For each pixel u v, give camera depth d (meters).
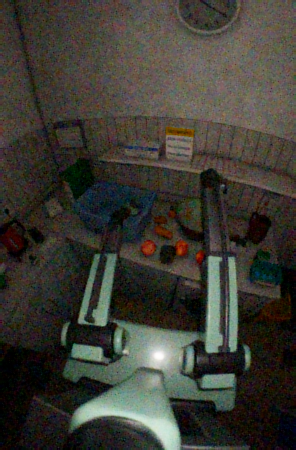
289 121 0.604
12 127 0.923
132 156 0.958
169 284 1.021
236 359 0.291
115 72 0.752
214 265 0.429
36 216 1.286
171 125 0.799
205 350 0.323
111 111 0.956
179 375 0.400
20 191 1.186
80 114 1.032
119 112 0.946
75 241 1.089
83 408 0.069
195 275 0.869
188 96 0.747
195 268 0.899
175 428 0.063
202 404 0.319
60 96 0.954
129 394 0.117
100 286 0.473
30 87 0.903
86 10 0.469
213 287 0.399
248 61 0.495
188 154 0.845
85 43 0.632
